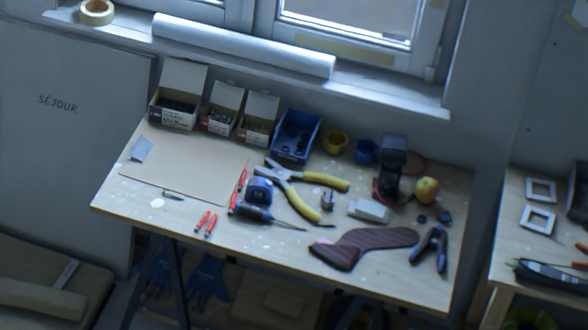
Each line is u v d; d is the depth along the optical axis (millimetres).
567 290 2373
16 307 3321
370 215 2723
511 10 2596
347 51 2972
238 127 2982
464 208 2760
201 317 3125
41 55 3299
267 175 2855
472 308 3004
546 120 2644
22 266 3470
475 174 2910
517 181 2703
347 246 2618
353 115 2982
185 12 3143
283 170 2871
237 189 2823
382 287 2535
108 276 3434
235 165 2912
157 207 2780
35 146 3451
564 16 2469
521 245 2509
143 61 3153
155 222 2734
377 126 2967
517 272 2413
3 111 3450
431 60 2871
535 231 2547
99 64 3222
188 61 3078
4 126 3473
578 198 2633
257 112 3018
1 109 3450
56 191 3490
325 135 2970
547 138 2671
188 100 3104
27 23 3299
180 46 3083
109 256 3506
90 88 3270
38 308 3258
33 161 3480
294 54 2945
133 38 3117
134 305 3084
